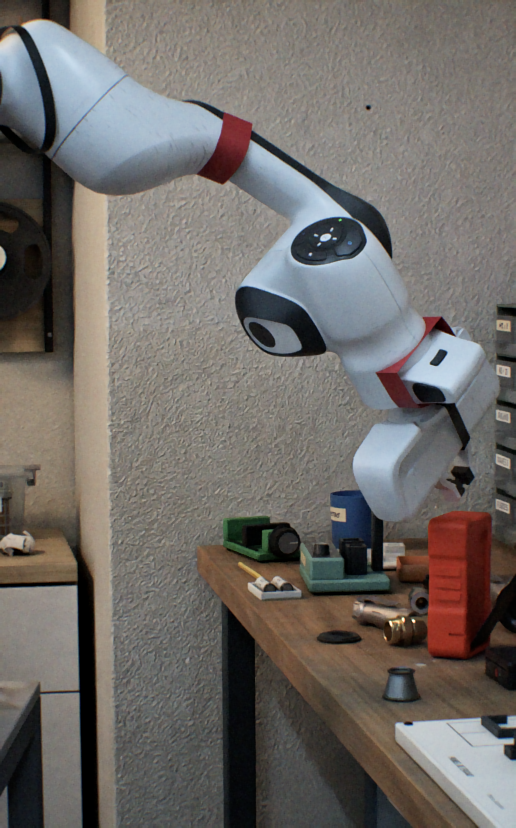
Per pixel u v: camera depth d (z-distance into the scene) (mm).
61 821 2754
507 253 2563
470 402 1790
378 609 1914
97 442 2631
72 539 3120
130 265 2470
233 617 2453
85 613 2942
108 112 1676
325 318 1661
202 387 2501
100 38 2463
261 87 2482
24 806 1940
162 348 2487
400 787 1387
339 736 1603
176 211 2475
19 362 3079
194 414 2502
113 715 2518
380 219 1762
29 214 3041
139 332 2480
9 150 3047
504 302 2568
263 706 2553
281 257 1685
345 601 2078
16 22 3032
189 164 1738
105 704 2602
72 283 3073
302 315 1677
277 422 2524
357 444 2547
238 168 1763
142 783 2531
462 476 1810
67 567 2724
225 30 2467
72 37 1698
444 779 1318
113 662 2511
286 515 2537
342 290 1633
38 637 2725
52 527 3112
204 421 2505
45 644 2728
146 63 2451
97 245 2564
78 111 1673
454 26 2523
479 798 1251
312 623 1952
